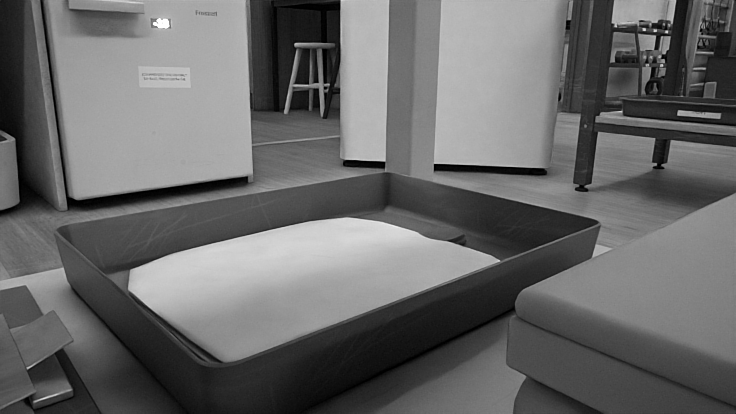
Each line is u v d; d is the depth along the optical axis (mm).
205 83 1461
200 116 1470
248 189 1582
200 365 203
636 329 138
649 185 1718
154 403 245
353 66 1819
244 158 1584
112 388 255
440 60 1773
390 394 254
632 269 176
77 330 308
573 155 2238
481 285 302
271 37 3786
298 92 4023
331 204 507
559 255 355
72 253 322
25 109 1430
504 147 1813
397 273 365
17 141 1579
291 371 223
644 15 4401
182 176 1471
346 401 248
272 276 356
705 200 1543
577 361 148
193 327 289
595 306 149
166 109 1406
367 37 1789
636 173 1899
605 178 1810
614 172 1910
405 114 575
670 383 131
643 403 136
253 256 391
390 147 600
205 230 427
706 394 126
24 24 1287
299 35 3930
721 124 1382
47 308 334
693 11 4864
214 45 1456
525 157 1811
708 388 125
